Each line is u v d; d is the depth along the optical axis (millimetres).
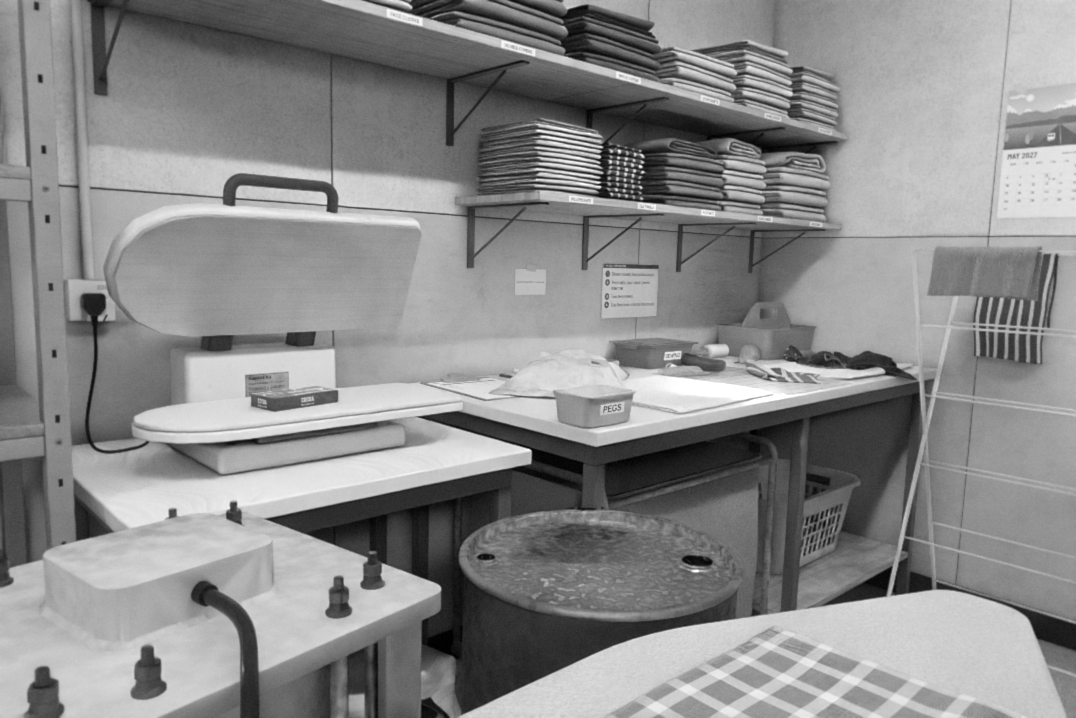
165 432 1352
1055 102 2515
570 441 1700
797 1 3142
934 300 2830
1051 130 2528
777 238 3276
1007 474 2690
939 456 2852
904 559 2885
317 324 1735
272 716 769
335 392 1600
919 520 2919
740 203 2727
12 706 640
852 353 3068
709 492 2058
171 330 1528
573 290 2596
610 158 2259
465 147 2238
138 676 656
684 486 1942
